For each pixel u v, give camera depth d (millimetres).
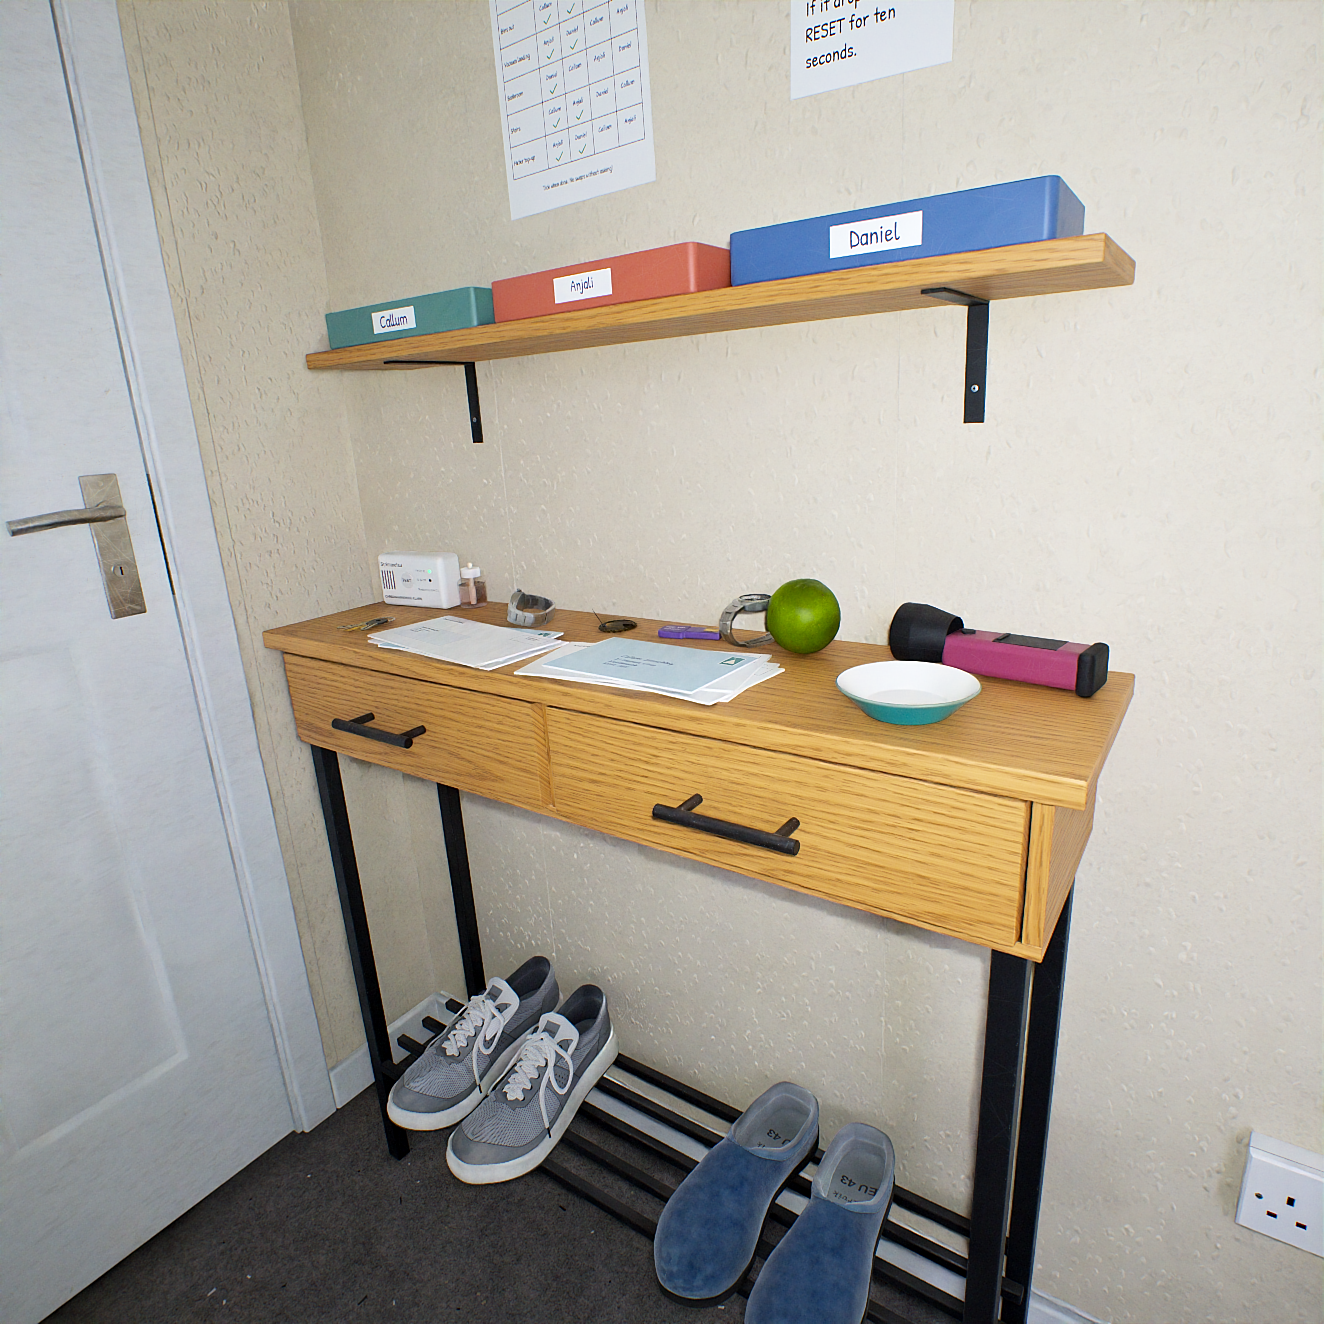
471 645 890
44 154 904
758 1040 1097
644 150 858
